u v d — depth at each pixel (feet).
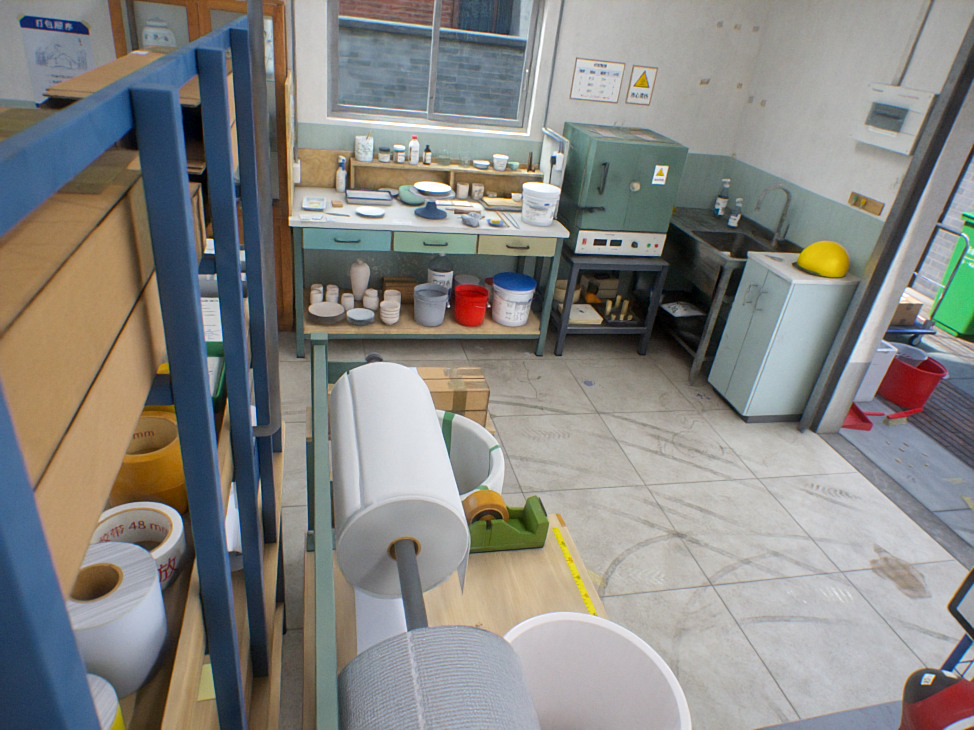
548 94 12.555
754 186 13.414
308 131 12.123
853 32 10.912
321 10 11.198
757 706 6.867
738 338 11.769
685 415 11.863
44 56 10.672
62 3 10.380
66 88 2.478
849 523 9.697
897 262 10.247
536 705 3.479
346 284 13.796
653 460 10.525
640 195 12.217
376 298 12.764
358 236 11.094
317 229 10.882
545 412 11.410
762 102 13.139
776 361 11.204
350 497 2.725
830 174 11.437
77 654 0.788
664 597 8.029
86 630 1.762
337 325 12.163
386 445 2.915
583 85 12.774
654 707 3.092
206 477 1.858
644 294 15.086
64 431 1.096
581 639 3.290
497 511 4.638
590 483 9.820
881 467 11.110
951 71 8.946
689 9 12.507
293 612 7.224
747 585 8.365
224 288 2.525
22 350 0.941
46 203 1.354
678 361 13.748
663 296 14.644
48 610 0.706
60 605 0.738
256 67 2.902
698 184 14.411
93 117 1.127
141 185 1.603
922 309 18.382
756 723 6.696
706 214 14.318
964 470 11.327
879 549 9.261
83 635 1.767
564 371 12.793
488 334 12.715
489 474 6.296
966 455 11.776
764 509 9.757
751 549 8.963
